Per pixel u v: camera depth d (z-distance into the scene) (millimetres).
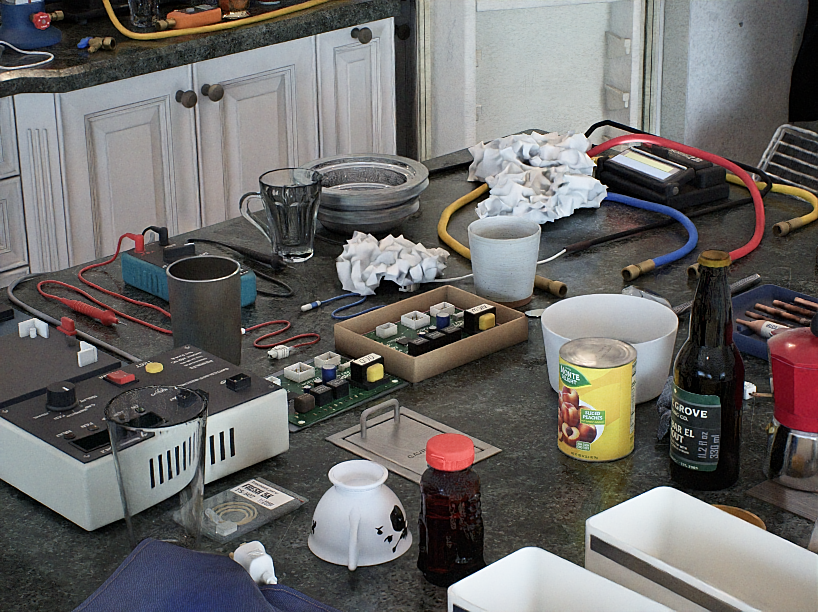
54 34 3452
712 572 1627
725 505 1735
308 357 2107
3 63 3325
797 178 3719
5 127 3326
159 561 1495
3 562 1692
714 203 2571
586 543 1590
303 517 1761
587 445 1852
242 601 1453
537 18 3870
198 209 3600
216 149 3595
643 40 3945
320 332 2173
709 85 4084
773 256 2379
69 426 1777
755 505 1770
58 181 3371
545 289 2274
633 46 3822
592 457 1855
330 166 2548
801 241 2428
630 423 1860
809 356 1747
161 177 3535
